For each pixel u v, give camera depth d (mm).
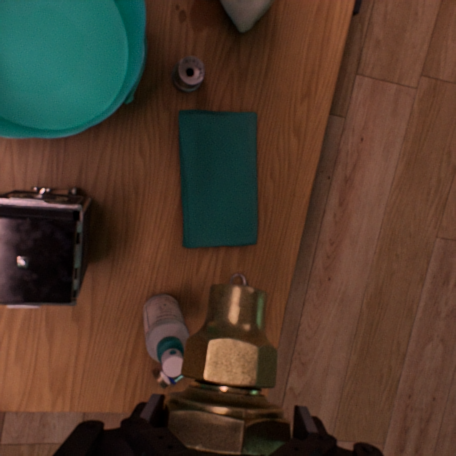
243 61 483
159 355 405
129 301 505
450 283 1515
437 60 1348
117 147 470
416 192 1419
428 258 1477
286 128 509
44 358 496
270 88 496
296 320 1410
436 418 1611
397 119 1355
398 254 1448
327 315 1431
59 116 449
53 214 357
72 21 437
